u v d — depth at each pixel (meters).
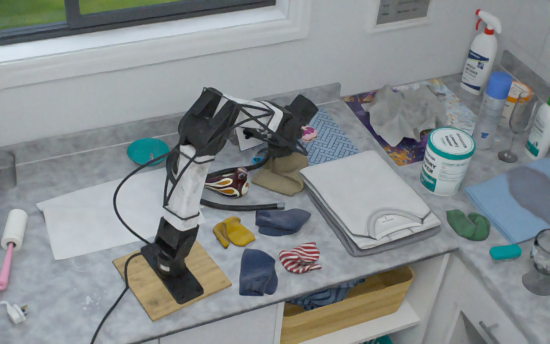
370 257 1.851
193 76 2.115
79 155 2.086
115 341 1.614
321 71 2.295
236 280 1.767
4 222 1.868
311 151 2.158
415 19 2.291
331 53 2.265
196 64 2.093
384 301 2.083
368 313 2.092
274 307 1.794
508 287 1.802
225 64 2.133
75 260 1.785
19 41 1.920
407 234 1.867
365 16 2.227
